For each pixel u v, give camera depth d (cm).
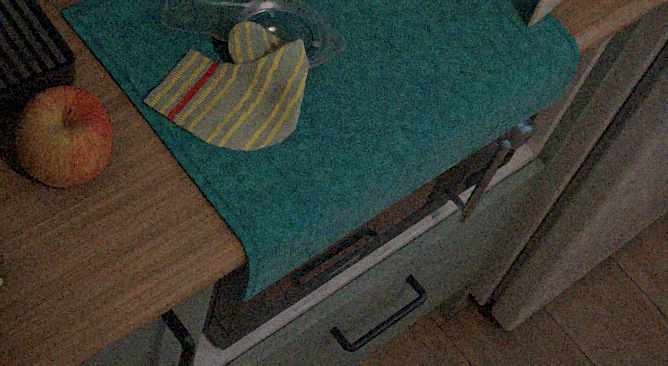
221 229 94.8
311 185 98.6
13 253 89.5
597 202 160.0
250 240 94.7
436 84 108.0
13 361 84.8
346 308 141.2
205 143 98.5
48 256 90.0
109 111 98.5
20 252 89.6
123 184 95.0
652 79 142.9
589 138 155.3
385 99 105.6
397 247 144.0
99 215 92.9
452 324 196.6
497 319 193.4
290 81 101.1
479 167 143.1
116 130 97.7
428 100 106.7
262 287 100.6
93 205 93.3
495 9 115.0
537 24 115.3
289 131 100.4
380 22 110.6
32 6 98.1
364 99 105.1
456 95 107.8
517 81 111.0
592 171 158.0
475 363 193.6
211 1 107.2
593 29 117.4
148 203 94.6
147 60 101.8
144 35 103.3
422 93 107.0
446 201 144.8
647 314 206.9
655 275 212.0
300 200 97.6
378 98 105.5
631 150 150.1
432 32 111.4
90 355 87.8
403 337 193.1
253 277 97.1
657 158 157.9
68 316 87.7
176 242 93.2
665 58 140.1
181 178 96.6
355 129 103.0
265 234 95.4
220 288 120.0
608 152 153.7
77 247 91.0
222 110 100.4
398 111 105.2
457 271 170.6
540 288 180.4
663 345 204.1
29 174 93.5
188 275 92.0
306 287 131.3
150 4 105.3
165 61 102.2
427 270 156.1
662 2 123.7
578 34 116.4
